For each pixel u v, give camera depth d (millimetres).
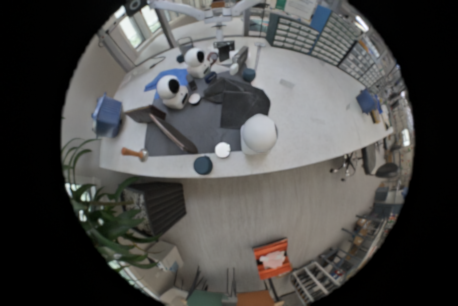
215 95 366
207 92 350
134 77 447
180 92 312
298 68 436
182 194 975
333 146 328
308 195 1015
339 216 874
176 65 435
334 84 431
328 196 991
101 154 297
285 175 1085
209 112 353
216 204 1004
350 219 805
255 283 576
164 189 696
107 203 199
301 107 367
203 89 380
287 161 315
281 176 1083
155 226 437
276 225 932
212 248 837
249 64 424
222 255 807
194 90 380
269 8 1223
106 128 228
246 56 395
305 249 773
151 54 525
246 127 220
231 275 668
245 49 352
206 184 1058
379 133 364
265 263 616
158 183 875
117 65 409
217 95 366
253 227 933
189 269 659
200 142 327
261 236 896
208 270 690
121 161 299
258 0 187
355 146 329
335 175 1063
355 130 352
